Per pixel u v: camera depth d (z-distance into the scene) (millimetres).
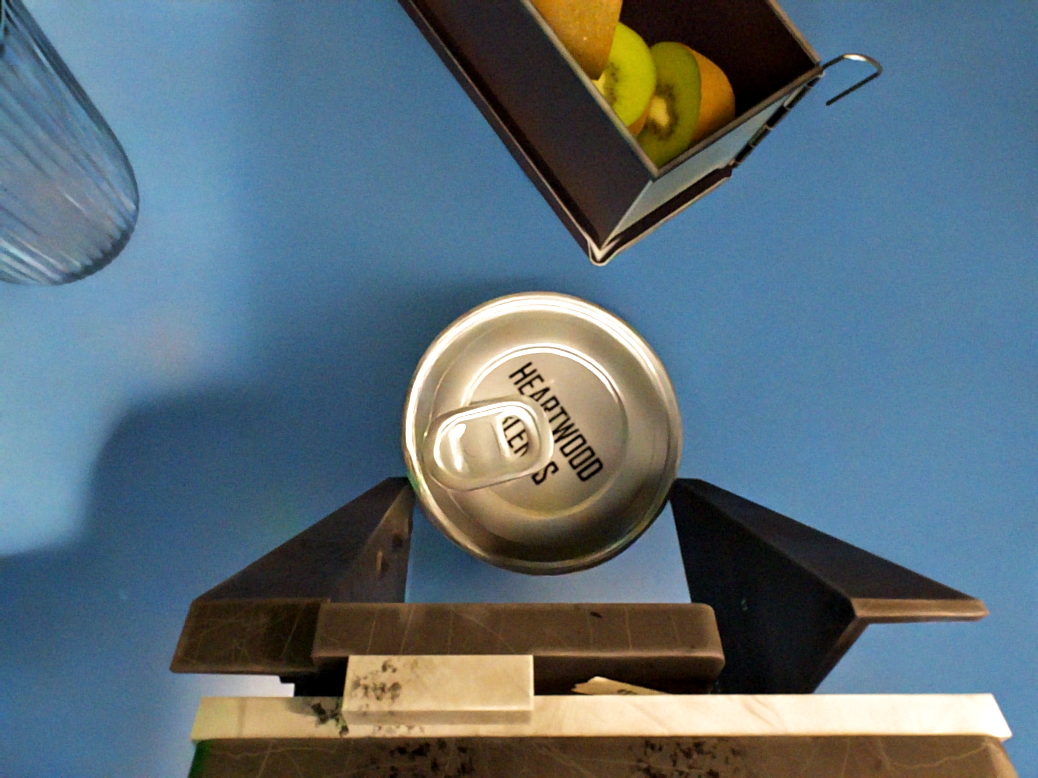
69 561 266
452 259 310
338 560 114
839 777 82
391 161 314
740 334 324
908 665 307
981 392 337
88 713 258
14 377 275
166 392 282
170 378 283
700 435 312
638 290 320
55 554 266
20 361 276
